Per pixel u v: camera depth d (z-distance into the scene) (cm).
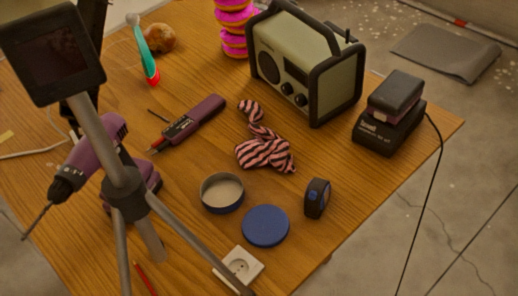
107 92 126.3
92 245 95.0
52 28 38.1
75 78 41.9
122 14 151.0
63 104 106.5
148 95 123.9
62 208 101.9
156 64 132.4
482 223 174.4
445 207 180.4
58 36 38.6
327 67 98.0
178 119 113.0
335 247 89.4
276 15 113.4
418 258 167.8
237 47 126.1
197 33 140.4
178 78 127.4
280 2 106.6
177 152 109.5
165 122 116.5
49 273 178.3
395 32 255.1
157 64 132.3
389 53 244.0
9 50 37.5
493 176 187.6
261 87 121.7
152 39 132.4
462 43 240.3
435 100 218.4
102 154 53.3
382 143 100.2
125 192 57.5
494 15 241.0
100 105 123.0
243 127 112.8
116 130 84.9
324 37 98.8
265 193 99.2
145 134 114.4
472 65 222.8
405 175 98.8
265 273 87.2
